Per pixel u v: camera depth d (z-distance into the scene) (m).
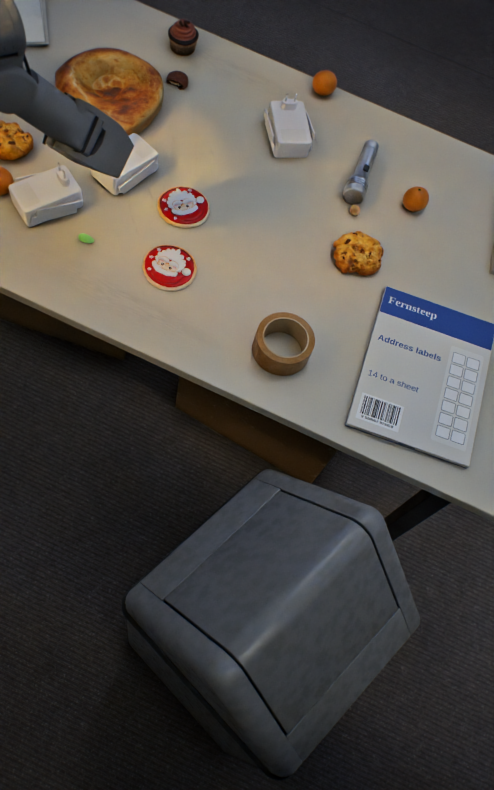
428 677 1.749
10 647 1.648
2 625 1.666
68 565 1.744
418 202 1.369
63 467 1.847
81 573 1.740
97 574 1.745
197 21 2.638
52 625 1.681
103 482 1.845
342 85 2.600
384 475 1.963
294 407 1.187
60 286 1.224
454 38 2.802
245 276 1.286
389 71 2.668
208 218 1.330
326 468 1.948
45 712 1.601
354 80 2.620
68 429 1.893
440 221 1.406
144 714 1.627
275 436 1.764
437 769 1.663
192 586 1.047
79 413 1.917
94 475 1.849
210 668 0.900
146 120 1.381
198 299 1.251
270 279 1.291
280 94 1.495
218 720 1.079
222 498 1.871
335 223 1.367
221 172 1.382
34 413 1.899
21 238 1.254
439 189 1.442
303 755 1.035
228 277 1.280
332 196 1.395
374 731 1.679
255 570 1.013
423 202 1.371
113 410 1.934
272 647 0.926
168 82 1.461
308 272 1.309
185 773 1.588
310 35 2.692
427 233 1.388
